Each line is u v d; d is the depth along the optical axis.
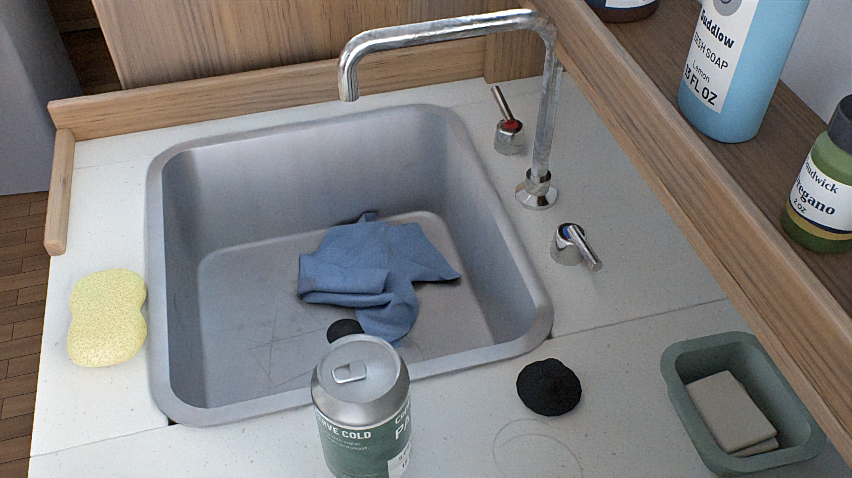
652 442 0.586
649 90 0.510
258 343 0.855
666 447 0.583
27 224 2.045
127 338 0.628
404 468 0.554
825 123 0.556
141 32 0.851
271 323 0.874
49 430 0.598
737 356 0.613
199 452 0.584
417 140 0.910
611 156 0.827
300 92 0.884
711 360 0.612
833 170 0.427
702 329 0.662
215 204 0.900
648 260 0.719
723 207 0.446
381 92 0.914
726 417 0.573
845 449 0.382
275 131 0.856
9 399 1.662
